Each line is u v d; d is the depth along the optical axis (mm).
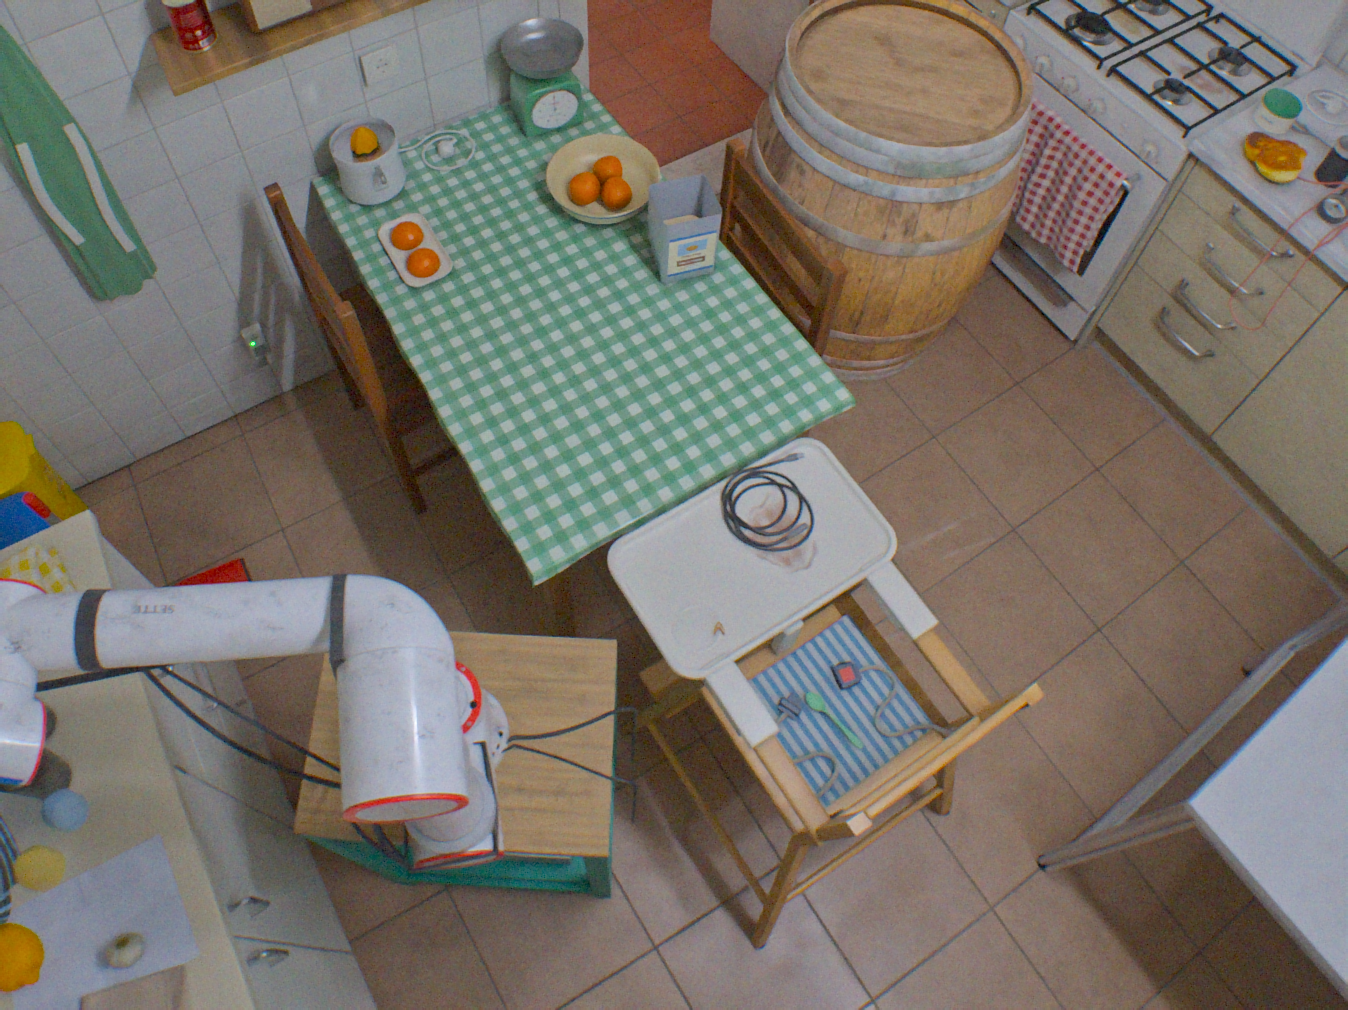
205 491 2613
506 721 1437
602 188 2187
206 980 1188
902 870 2027
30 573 1507
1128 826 1651
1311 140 2160
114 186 2022
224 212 2239
